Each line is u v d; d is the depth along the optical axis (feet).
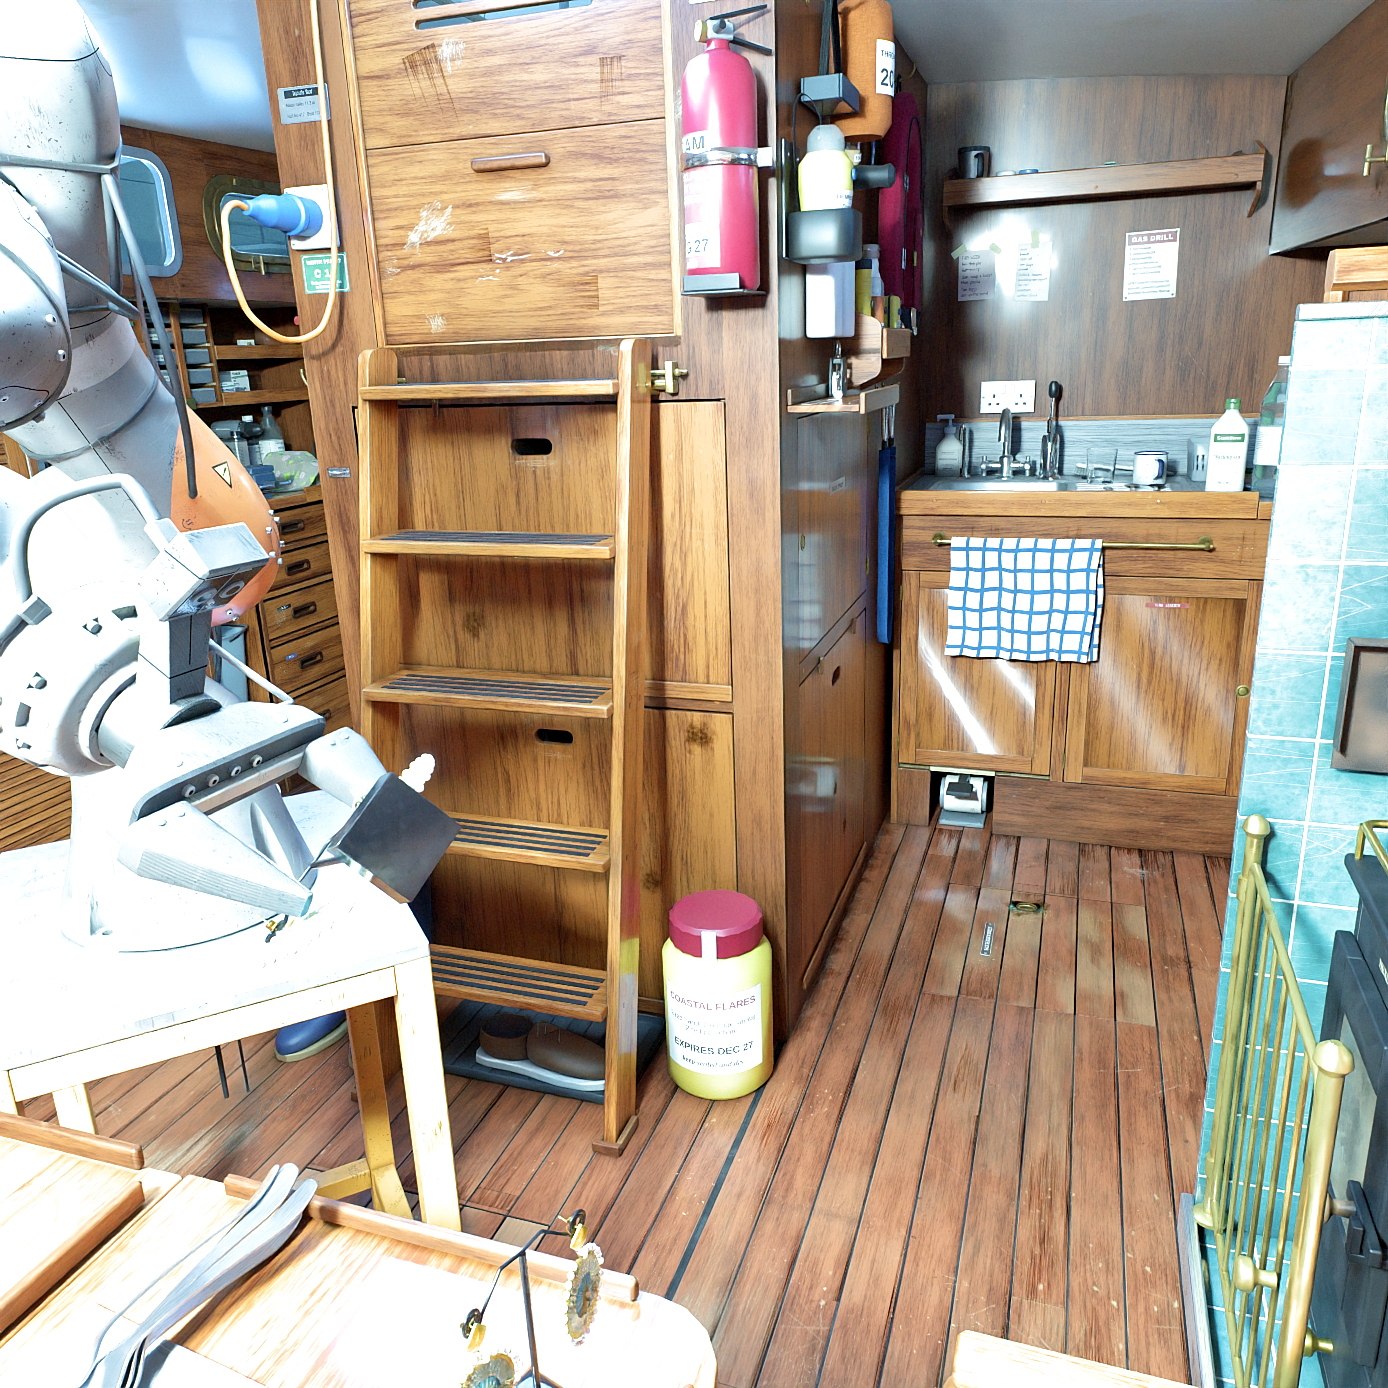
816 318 6.182
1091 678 9.165
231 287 10.219
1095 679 9.157
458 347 6.333
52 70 2.332
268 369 12.903
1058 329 10.064
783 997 6.870
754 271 5.419
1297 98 8.686
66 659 1.712
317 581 11.575
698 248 5.357
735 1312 5.033
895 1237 5.420
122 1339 2.090
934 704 9.664
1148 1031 6.950
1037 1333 4.875
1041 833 9.673
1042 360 10.181
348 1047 7.082
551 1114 6.385
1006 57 8.849
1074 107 9.533
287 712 1.923
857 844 8.927
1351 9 7.157
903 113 7.508
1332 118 7.718
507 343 6.228
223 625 10.987
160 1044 3.081
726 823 6.653
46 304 2.096
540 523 6.485
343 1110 6.488
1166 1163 5.842
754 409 5.879
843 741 8.108
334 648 11.910
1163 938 8.011
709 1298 5.112
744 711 6.400
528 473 6.419
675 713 6.554
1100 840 9.520
